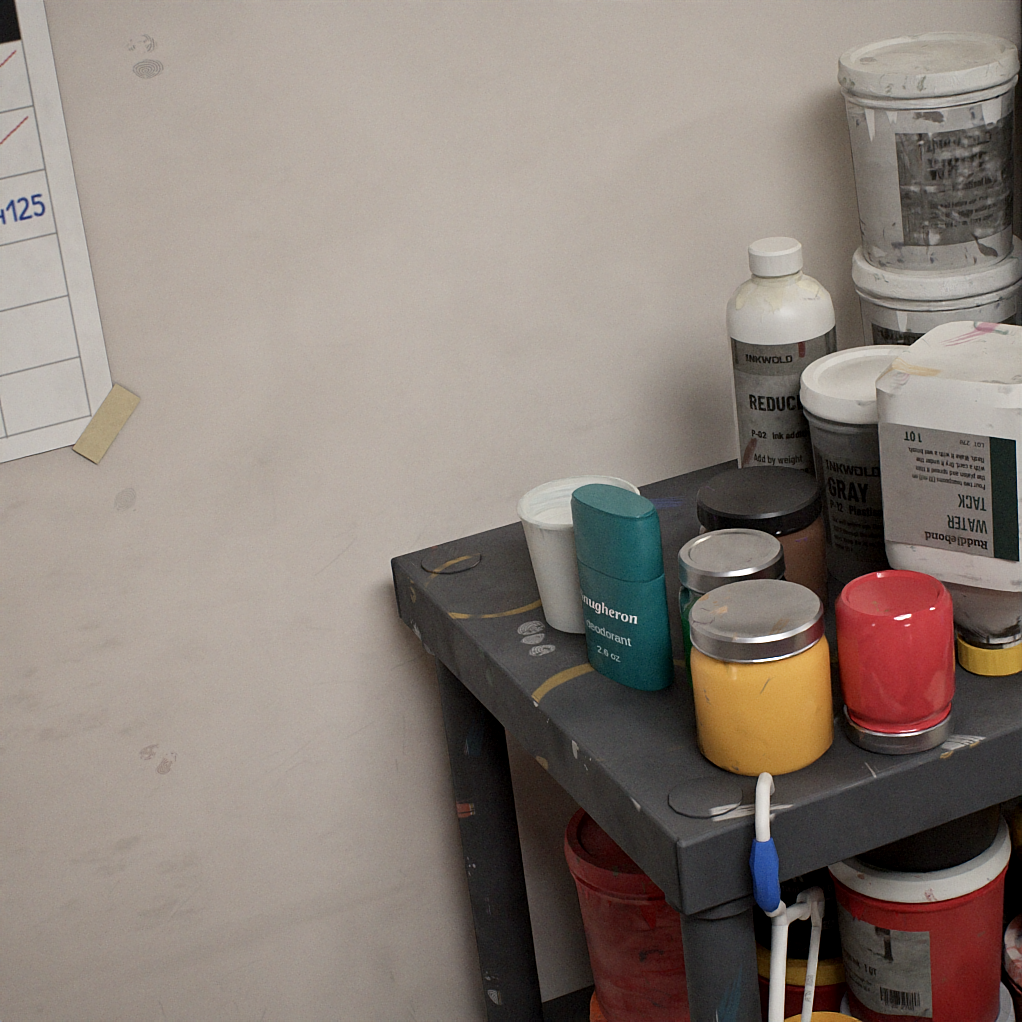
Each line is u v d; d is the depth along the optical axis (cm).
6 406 145.5
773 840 120.6
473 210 154.0
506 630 142.5
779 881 121.7
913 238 150.5
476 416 159.2
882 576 124.9
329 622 159.9
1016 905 166.2
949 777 124.1
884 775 122.2
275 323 151.1
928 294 151.2
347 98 148.0
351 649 161.3
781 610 122.5
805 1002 139.4
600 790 127.3
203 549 154.3
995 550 122.7
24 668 152.0
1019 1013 157.5
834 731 125.5
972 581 124.5
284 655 159.3
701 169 159.8
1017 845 152.7
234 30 143.5
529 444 161.5
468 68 150.6
